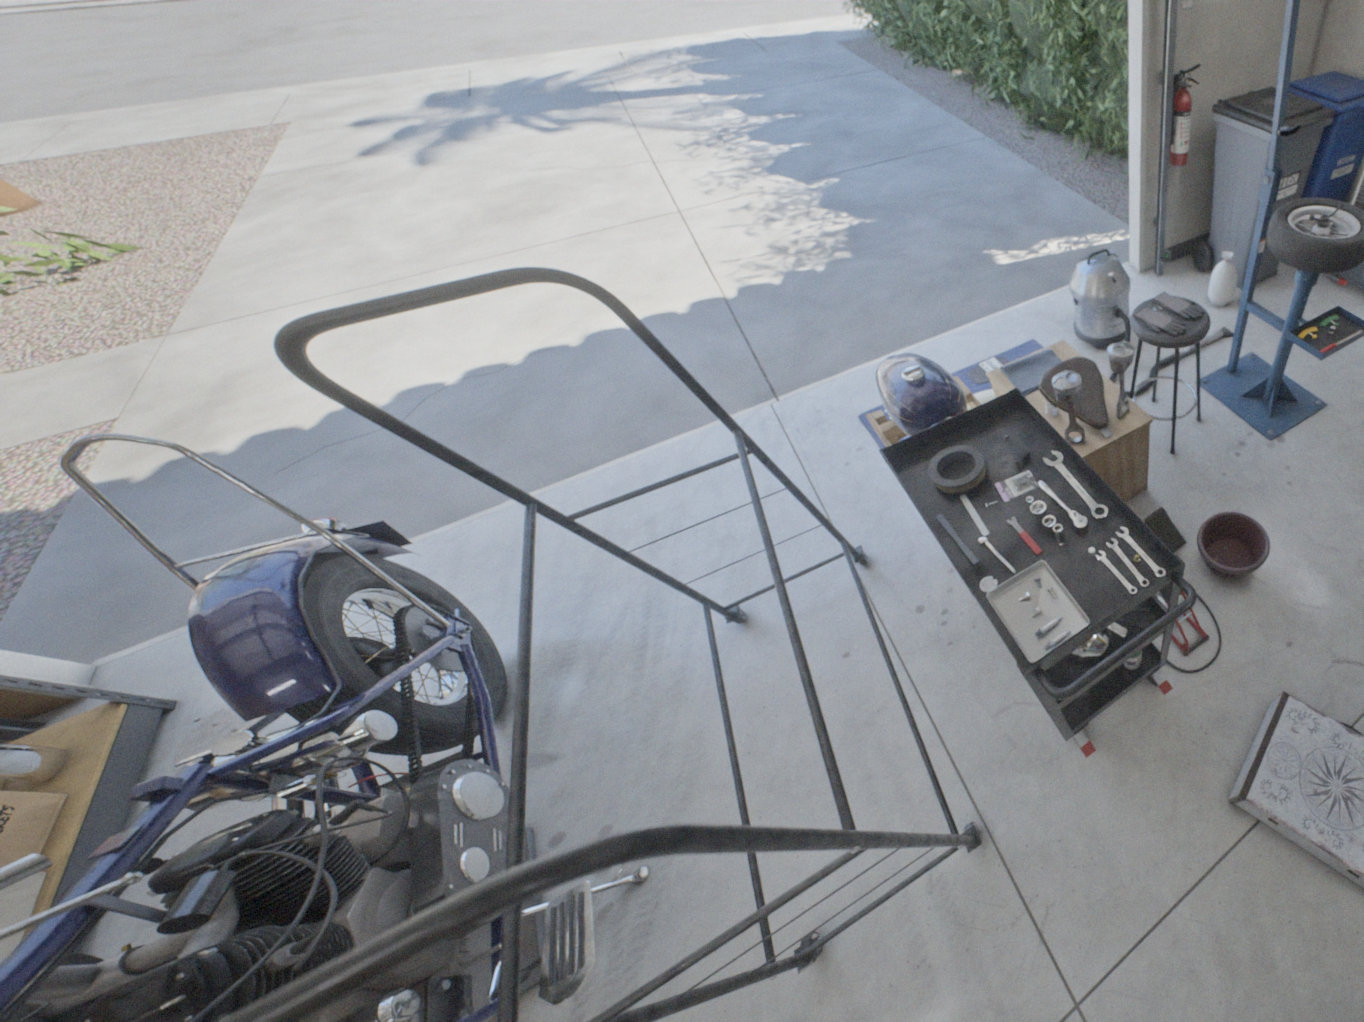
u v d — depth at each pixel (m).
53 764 1.460
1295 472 2.313
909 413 1.465
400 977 1.042
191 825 1.475
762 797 1.529
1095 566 1.108
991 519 1.180
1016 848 1.458
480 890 0.389
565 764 1.578
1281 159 2.589
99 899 0.769
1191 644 1.824
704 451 2.360
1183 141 2.723
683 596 1.921
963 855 1.447
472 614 1.696
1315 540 2.094
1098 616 1.038
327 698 1.197
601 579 1.961
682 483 2.246
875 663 1.774
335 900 0.911
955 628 1.853
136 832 0.840
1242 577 1.988
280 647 1.138
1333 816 1.355
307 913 0.987
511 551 2.032
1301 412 2.537
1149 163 2.814
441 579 1.955
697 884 1.403
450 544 2.049
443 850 1.134
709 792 1.536
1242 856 1.451
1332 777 1.411
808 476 2.280
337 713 1.119
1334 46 2.900
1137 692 1.722
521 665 0.958
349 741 1.121
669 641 1.816
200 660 1.089
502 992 0.691
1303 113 2.516
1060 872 1.426
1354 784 1.401
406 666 1.307
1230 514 1.980
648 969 1.299
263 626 1.134
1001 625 1.025
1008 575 1.093
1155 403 2.580
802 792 1.538
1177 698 1.712
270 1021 0.345
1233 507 2.191
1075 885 1.408
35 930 0.723
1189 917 1.369
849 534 2.093
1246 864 1.440
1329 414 2.542
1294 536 2.105
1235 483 2.271
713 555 2.028
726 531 2.097
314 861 1.003
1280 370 2.400
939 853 1.450
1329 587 1.965
